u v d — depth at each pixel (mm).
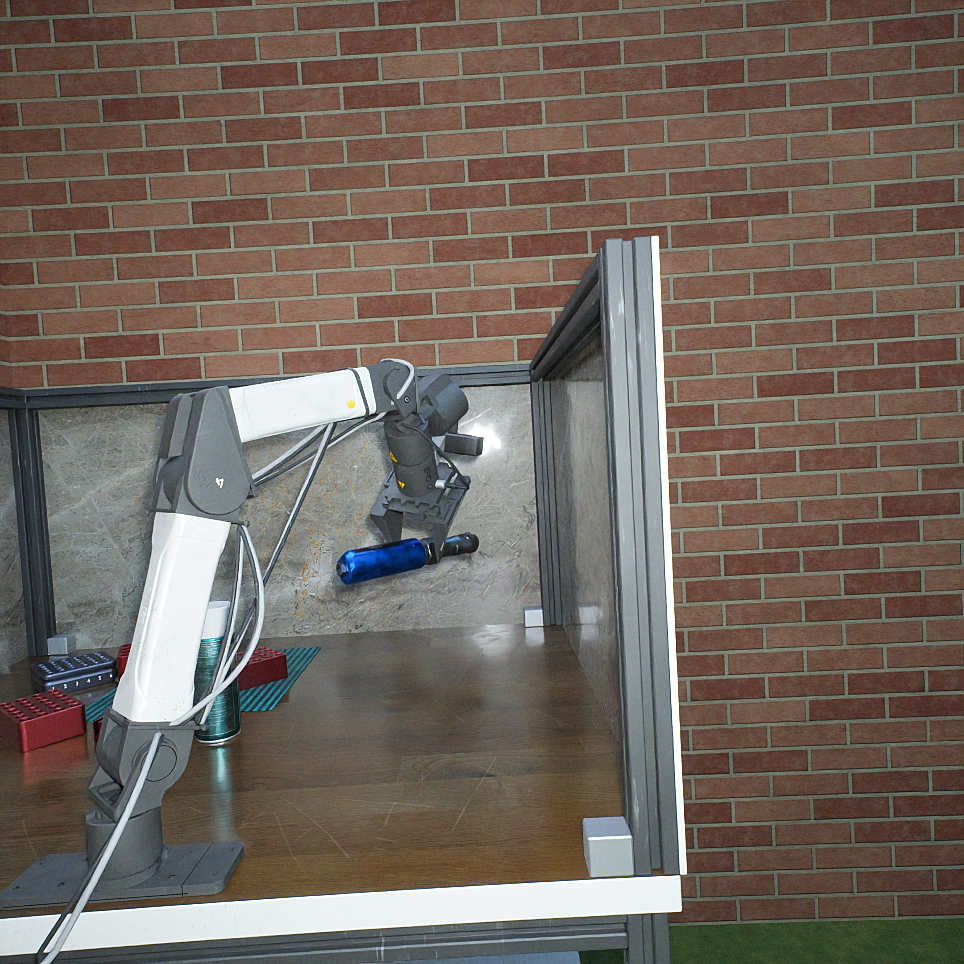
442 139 1848
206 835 767
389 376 861
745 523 1885
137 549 1582
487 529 1584
